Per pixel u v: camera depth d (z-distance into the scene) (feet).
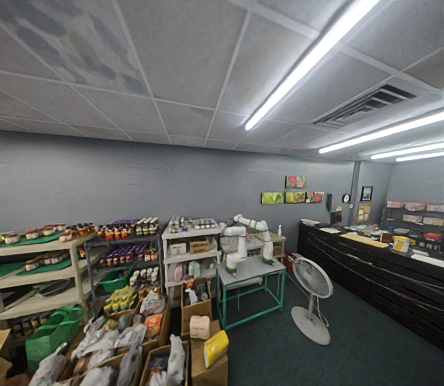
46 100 3.002
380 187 10.922
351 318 4.983
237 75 2.384
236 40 1.825
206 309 3.984
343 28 1.564
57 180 5.014
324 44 1.768
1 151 4.483
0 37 1.768
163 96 2.915
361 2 1.408
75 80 2.464
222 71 2.304
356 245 5.926
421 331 4.306
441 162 8.806
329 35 1.710
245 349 4.045
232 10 1.517
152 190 6.041
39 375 2.750
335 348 4.054
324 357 3.840
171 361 2.729
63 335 3.566
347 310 5.310
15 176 4.665
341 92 2.838
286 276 7.387
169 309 4.702
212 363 2.897
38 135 4.696
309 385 3.297
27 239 4.001
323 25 1.668
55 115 3.622
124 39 1.797
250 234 7.244
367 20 1.625
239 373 3.520
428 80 2.529
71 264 4.343
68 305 3.957
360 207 10.416
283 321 4.888
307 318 4.765
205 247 5.231
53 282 4.532
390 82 2.552
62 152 4.947
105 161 5.374
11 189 4.680
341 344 4.157
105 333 3.350
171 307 5.027
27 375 3.081
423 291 4.243
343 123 4.111
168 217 6.416
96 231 4.872
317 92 2.830
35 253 5.116
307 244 8.414
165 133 4.848
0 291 4.555
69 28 1.670
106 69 2.243
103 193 5.502
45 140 4.767
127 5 1.470
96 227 5.390
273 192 8.061
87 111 3.438
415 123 3.888
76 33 1.724
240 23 1.637
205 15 1.559
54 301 4.015
